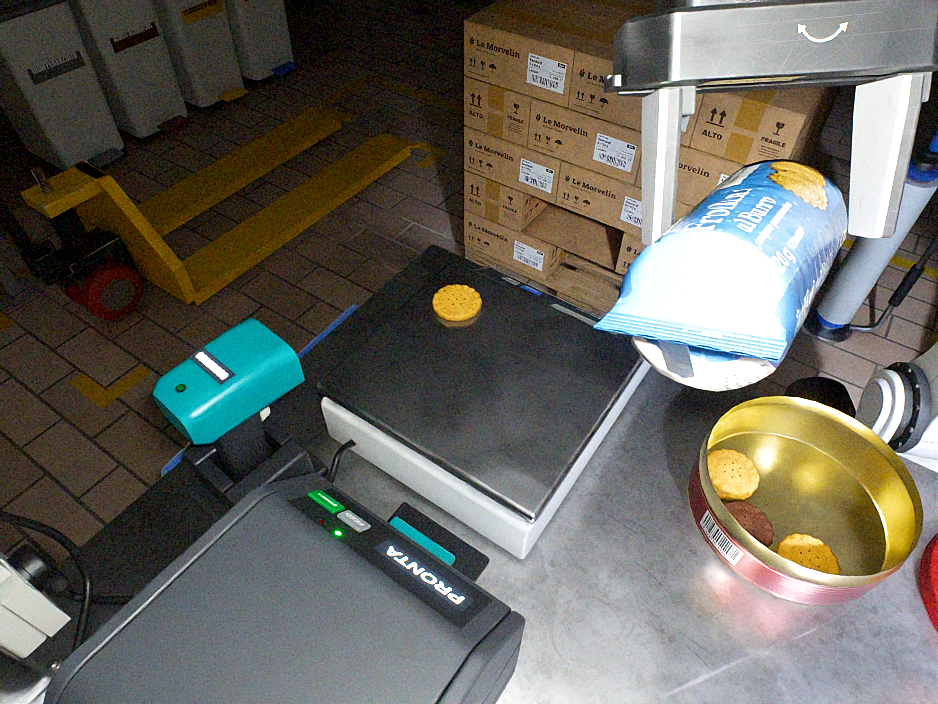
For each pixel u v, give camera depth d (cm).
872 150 25.2
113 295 193.0
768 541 58.0
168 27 260.5
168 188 248.3
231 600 38.9
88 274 189.2
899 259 221.3
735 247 19.4
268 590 39.4
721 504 55.9
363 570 40.6
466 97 165.4
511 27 148.6
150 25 248.3
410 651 37.1
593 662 52.9
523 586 57.1
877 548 59.6
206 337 194.8
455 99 298.5
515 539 55.9
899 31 21.7
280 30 300.3
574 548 59.6
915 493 57.0
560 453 56.3
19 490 159.3
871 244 171.4
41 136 240.7
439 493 59.5
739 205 21.9
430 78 312.9
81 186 174.1
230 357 51.6
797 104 124.0
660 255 20.8
